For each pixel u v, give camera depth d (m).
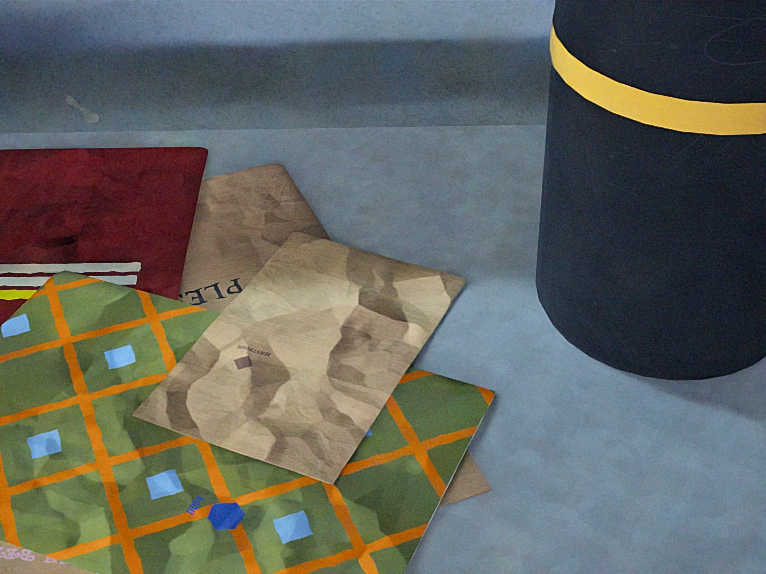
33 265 0.839
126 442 0.705
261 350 0.764
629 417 0.720
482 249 0.849
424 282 0.819
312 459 0.691
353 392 0.734
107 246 0.854
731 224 0.660
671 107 0.621
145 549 0.645
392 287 0.815
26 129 1.274
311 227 0.870
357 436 0.706
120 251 0.850
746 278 0.688
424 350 0.768
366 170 0.928
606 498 0.672
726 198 0.649
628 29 0.611
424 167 0.930
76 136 0.973
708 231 0.663
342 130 0.973
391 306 0.800
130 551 0.644
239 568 0.634
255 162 0.939
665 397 0.732
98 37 1.209
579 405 0.728
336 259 0.839
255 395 0.732
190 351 0.764
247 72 1.234
